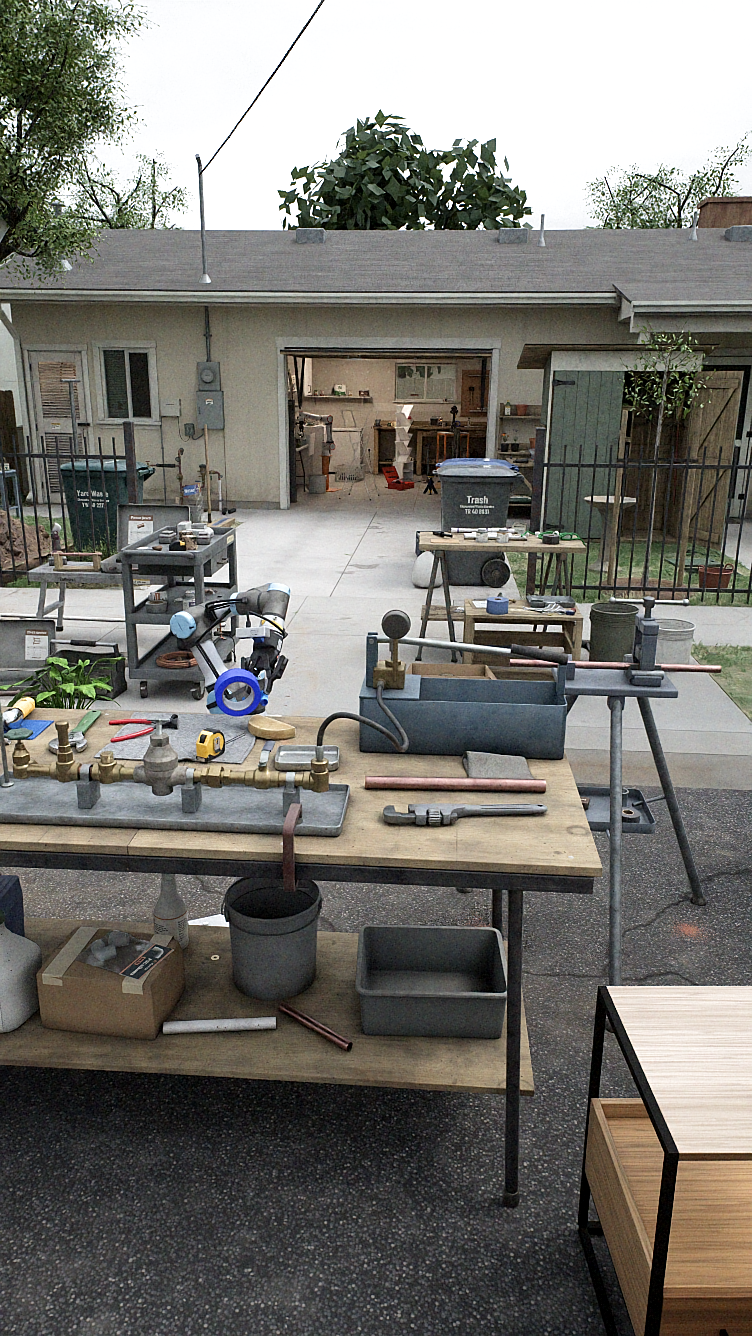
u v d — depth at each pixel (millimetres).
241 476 12917
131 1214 2042
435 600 7691
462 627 6850
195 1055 2120
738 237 13521
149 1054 2123
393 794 2062
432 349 12335
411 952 2401
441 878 1789
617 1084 2427
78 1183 2118
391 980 2380
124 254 13483
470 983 2372
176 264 12951
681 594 7916
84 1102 2350
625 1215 1673
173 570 5215
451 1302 1857
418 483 16560
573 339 12076
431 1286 1889
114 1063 2095
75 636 6499
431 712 2246
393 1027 2176
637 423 10823
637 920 3161
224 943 2538
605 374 9994
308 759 2237
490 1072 2078
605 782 4248
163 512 6413
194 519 11560
